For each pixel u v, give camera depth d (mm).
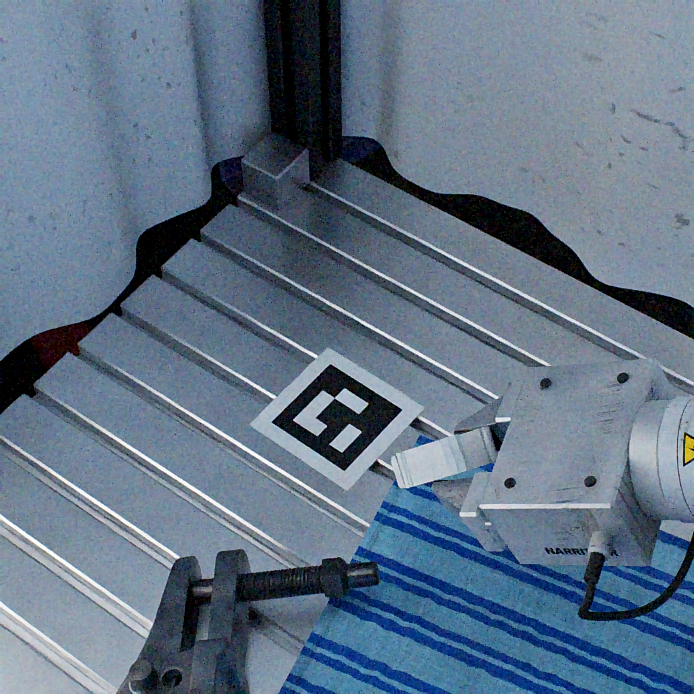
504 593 853
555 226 1032
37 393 962
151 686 769
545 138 988
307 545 876
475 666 823
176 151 1006
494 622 841
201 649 773
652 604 675
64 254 934
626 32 859
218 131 1066
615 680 817
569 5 890
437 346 975
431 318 990
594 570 662
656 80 857
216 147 1078
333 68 1015
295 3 947
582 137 952
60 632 839
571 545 694
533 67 946
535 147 1001
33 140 850
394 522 885
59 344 1683
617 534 671
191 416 940
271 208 1059
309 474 909
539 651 829
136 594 855
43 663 827
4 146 846
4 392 1862
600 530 673
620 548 679
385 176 2112
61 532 883
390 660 826
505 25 930
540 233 2036
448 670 821
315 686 816
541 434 711
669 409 671
